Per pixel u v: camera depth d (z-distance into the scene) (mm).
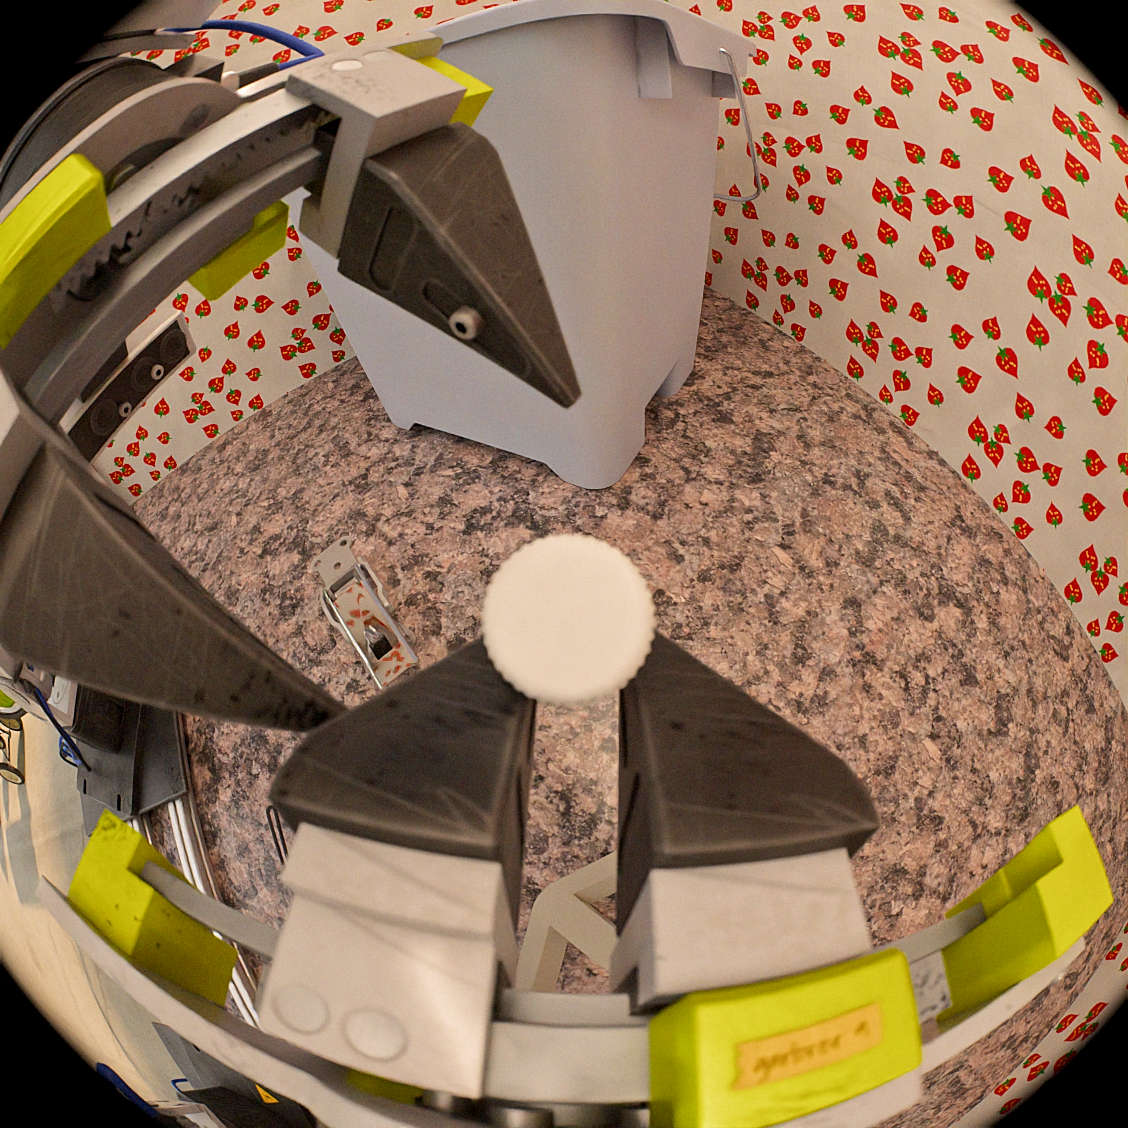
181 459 489
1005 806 195
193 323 383
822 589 308
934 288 277
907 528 326
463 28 101
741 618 304
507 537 359
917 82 139
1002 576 289
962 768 220
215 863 226
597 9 87
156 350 127
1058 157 79
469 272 71
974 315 254
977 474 329
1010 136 107
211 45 114
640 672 75
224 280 66
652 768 51
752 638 295
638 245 232
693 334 402
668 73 136
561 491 378
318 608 341
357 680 306
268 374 495
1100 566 213
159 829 235
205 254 56
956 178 184
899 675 265
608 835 239
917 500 339
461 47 114
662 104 174
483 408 353
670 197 238
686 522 350
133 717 257
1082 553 232
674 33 109
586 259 211
